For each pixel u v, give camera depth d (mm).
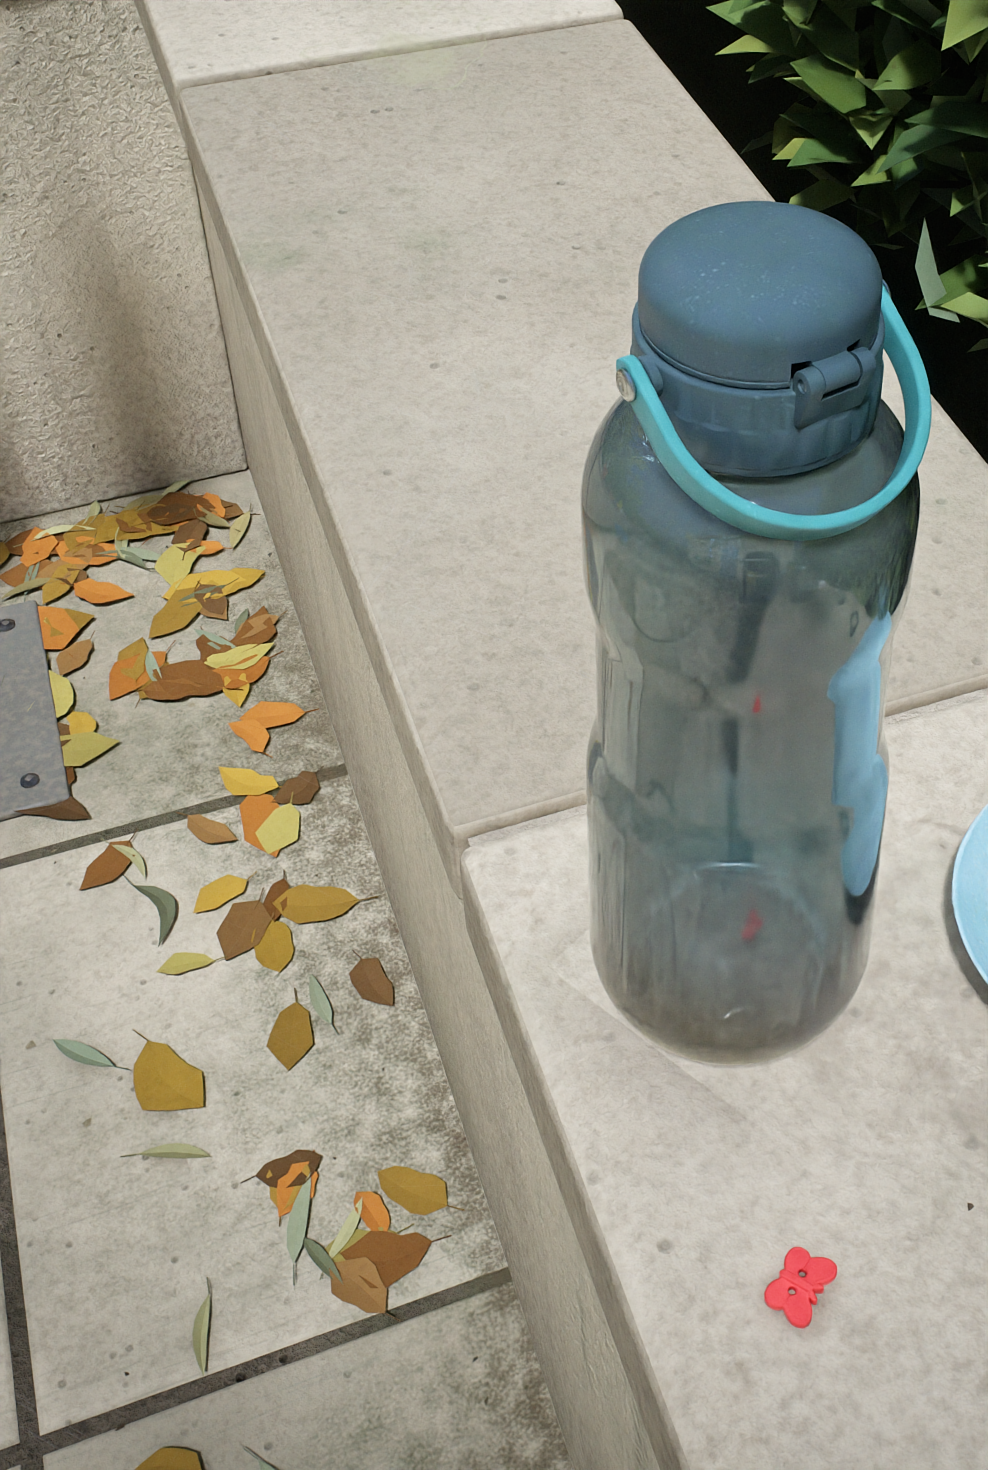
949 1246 491
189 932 1223
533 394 776
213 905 1233
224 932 1216
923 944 565
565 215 887
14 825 1289
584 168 921
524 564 695
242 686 1388
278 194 896
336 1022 1172
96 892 1247
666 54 2015
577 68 1003
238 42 1018
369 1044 1160
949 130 1105
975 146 1135
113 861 1262
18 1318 1025
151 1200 1077
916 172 1154
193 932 1223
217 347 1504
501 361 794
